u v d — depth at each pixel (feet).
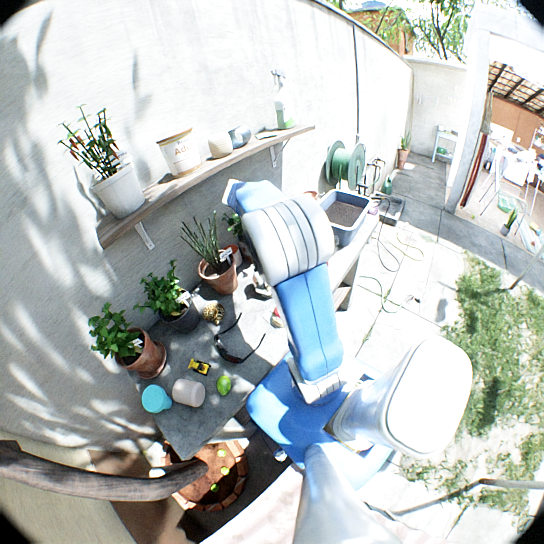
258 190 0.981
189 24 1.108
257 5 1.349
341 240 2.884
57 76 0.606
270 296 2.571
